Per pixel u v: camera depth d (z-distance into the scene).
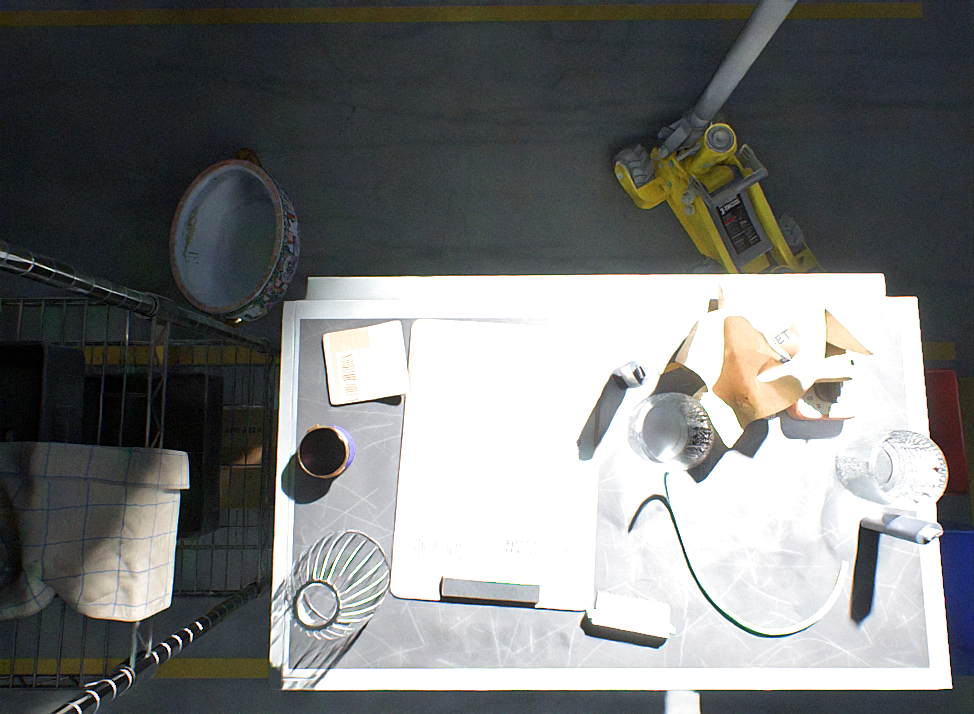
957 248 1.597
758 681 0.604
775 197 1.618
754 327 0.555
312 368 0.645
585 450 0.629
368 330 0.645
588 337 0.643
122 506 0.644
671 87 1.657
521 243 1.608
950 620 1.344
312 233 1.616
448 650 0.610
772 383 0.573
